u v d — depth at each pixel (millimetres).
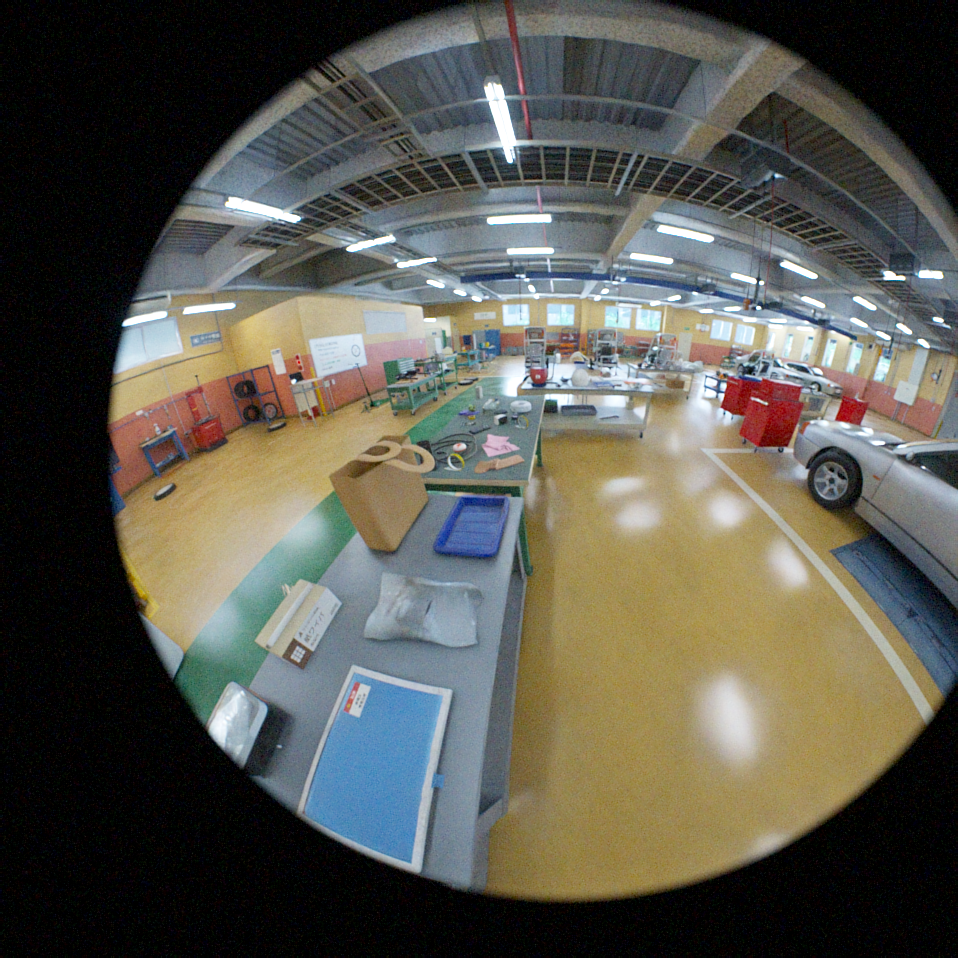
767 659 837
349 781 138
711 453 3006
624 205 3701
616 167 1938
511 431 1532
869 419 5751
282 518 1553
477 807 176
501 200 3616
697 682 819
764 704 646
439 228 5164
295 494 1888
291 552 1268
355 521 623
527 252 5707
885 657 557
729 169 2136
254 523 1405
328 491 2010
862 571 1132
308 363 3747
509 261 7461
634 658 967
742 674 805
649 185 2261
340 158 1668
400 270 5781
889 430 4742
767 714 601
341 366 4684
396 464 633
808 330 10850
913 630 575
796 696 623
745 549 1549
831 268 3908
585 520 1905
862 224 2073
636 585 1363
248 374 3619
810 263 3884
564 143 1581
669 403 5220
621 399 5344
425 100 1237
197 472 1874
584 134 2026
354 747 198
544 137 2039
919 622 590
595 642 1053
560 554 1592
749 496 2142
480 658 444
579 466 2672
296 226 1860
